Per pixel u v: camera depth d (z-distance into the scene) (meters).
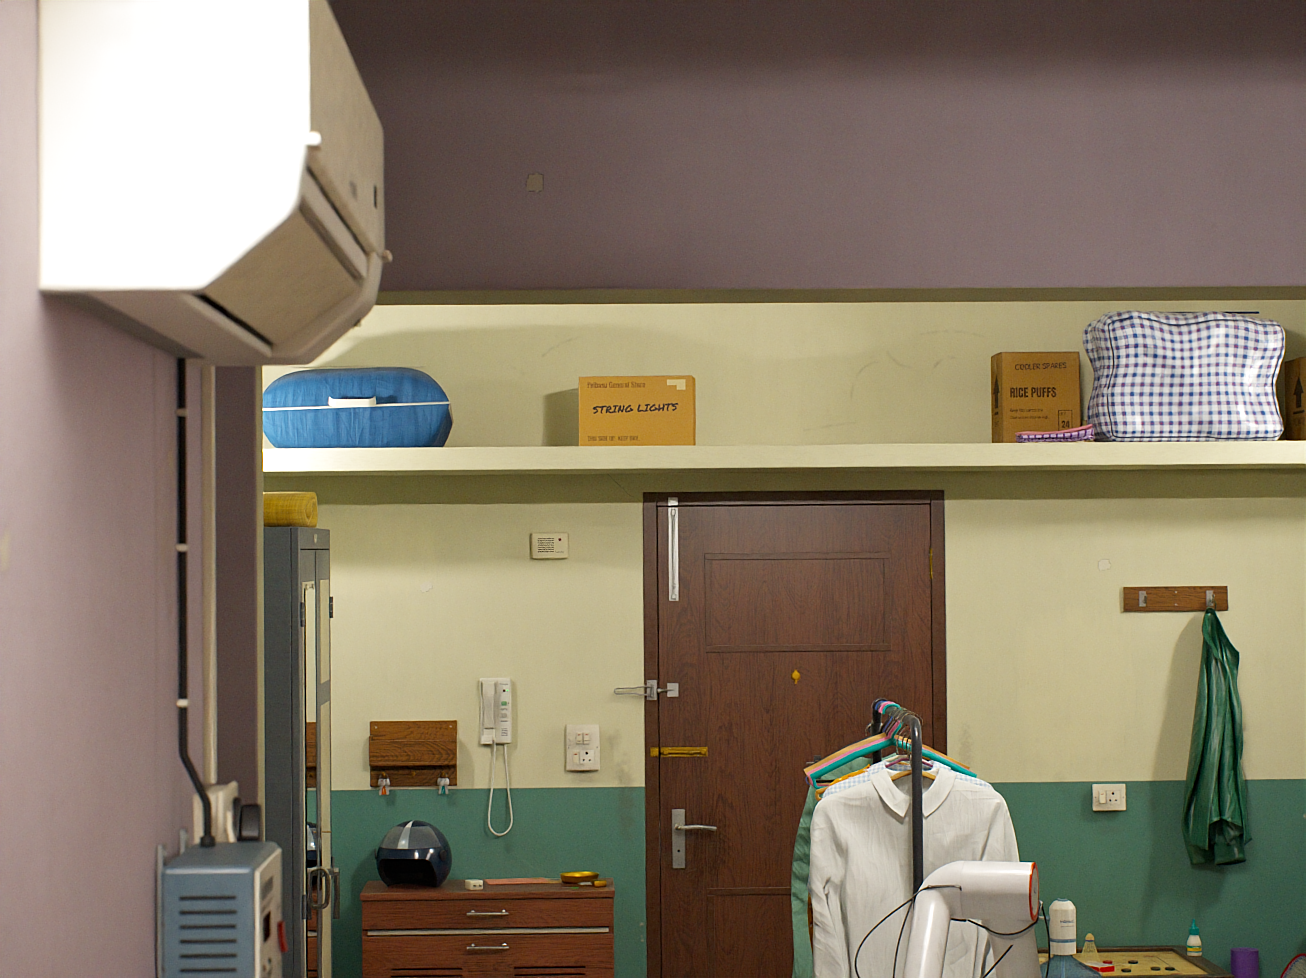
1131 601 9.108
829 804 6.580
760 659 9.078
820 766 7.052
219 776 5.185
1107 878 9.099
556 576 9.064
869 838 6.603
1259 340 8.679
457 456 8.514
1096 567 9.123
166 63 2.153
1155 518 9.133
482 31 5.235
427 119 5.228
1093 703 9.112
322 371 8.622
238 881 2.720
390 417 8.583
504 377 9.075
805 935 7.337
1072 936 7.920
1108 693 9.114
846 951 6.590
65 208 2.147
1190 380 8.654
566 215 5.232
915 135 5.257
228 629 5.193
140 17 2.153
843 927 6.596
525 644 9.056
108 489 2.469
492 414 9.070
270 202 2.153
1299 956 8.890
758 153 5.247
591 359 9.085
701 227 5.240
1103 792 9.067
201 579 3.093
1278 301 9.164
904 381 9.117
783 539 9.090
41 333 2.159
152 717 2.720
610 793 9.053
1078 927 9.092
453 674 9.046
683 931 9.048
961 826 6.572
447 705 9.043
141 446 2.663
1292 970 8.920
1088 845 9.100
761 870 9.061
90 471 2.376
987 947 6.605
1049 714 9.106
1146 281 5.265
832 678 9.084
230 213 2.151
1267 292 5.399
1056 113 5.267
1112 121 5.270
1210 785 8.934
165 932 2.717
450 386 9.068
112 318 2.408
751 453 8.544
